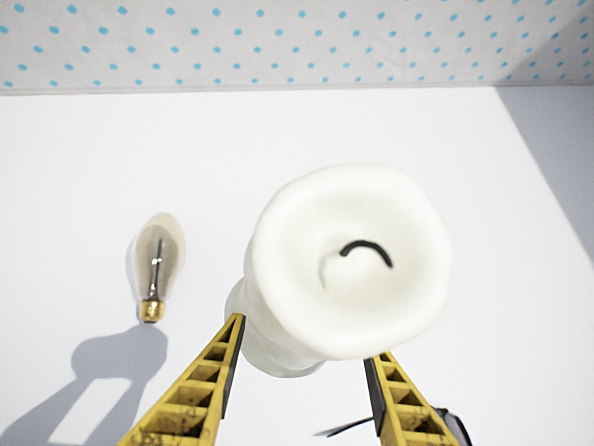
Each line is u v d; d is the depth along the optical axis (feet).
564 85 2.500
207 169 1.830
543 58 2.272
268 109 2.058
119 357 1.403
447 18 1.927
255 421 1.367
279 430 1.364
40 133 1.798
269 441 1.344
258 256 0.278
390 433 0.356
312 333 0.260
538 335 1.666
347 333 0.264
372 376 0.429
